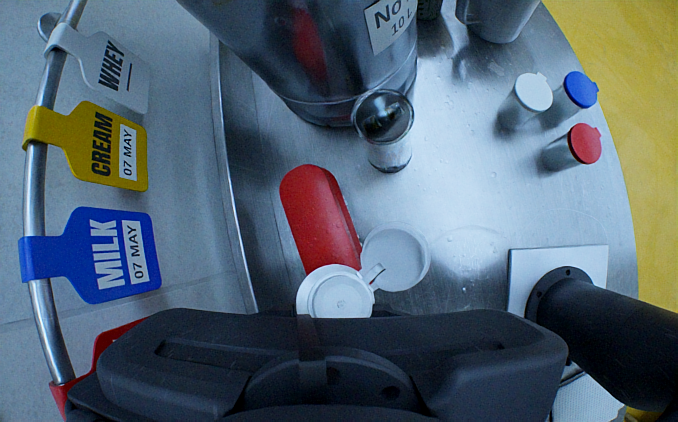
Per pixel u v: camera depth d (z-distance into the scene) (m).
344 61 0.200
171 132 0.281
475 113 0.307
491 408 0.055
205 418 0.053
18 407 0.058
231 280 0.343
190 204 0.298
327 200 0.283
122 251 0.152
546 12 0.263
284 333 0.103
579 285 0.217
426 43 0.323
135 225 0.170
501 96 0.296
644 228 0.818
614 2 0.760
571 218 0.270
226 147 0.293
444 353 0.087
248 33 0.153
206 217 0.324
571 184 0.270
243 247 0.285
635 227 0.841
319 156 0.365
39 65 0.103
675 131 0.701
